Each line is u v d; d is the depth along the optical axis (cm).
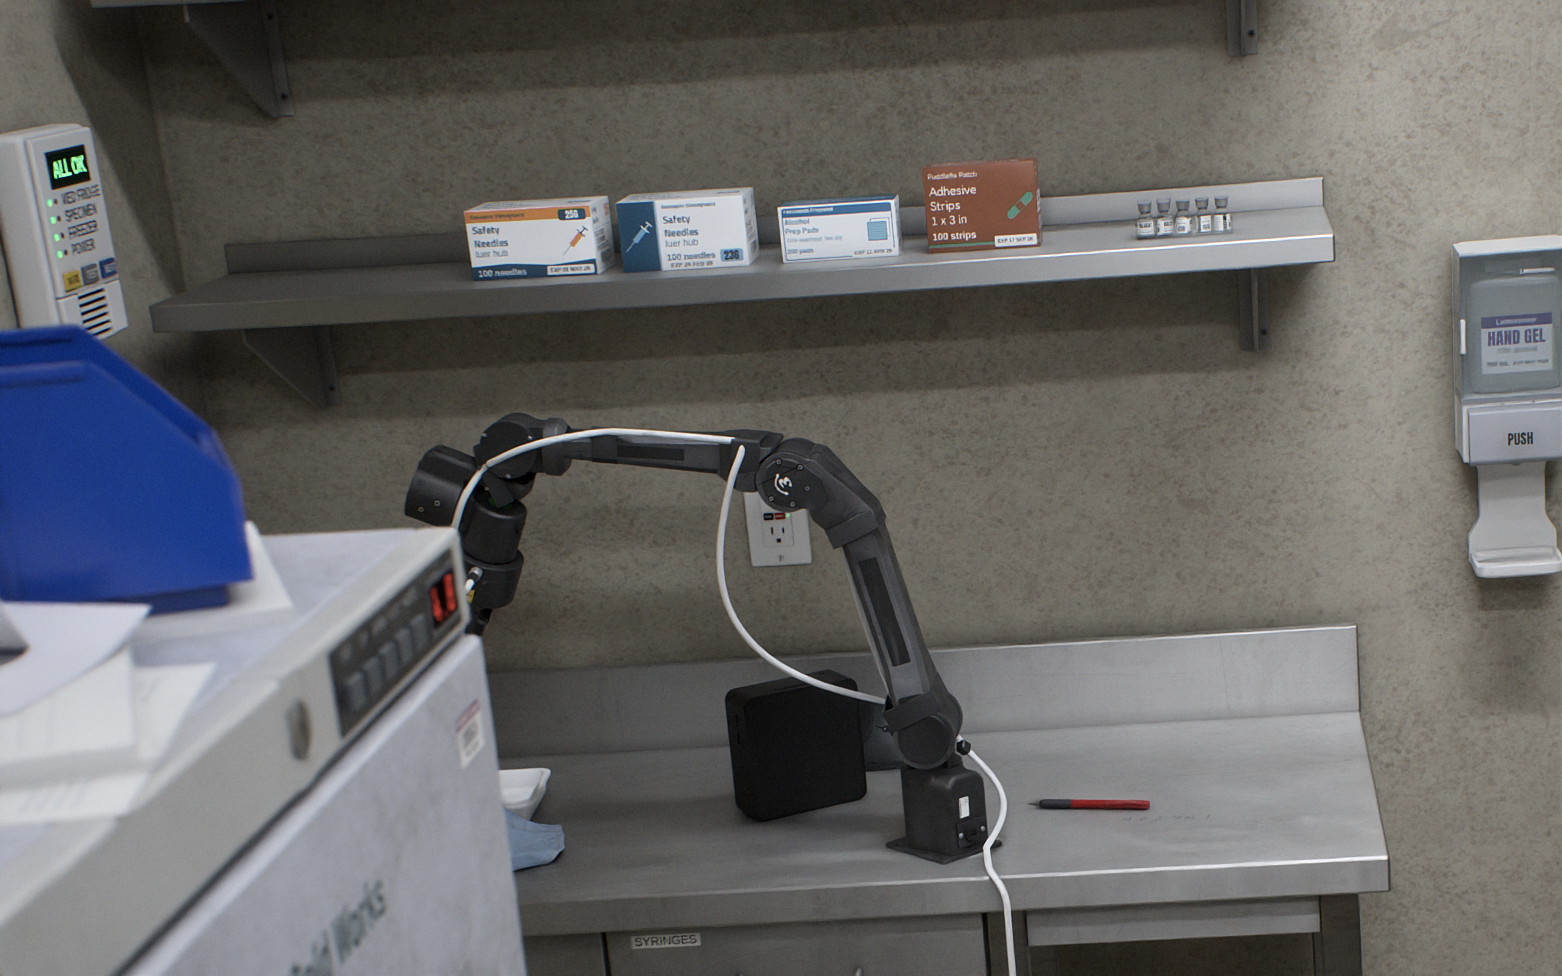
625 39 314.1
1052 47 312.1
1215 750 319.0
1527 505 323.4
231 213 322.1
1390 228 316.1
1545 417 310.5
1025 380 323.1
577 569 332.4
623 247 300.4
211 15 299.0
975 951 289.6
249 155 320.0
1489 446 311.4
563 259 301.1
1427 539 326.4
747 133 316.4
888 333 322.3
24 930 94.5
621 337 323.9
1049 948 332.1
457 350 325.4
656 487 329.0
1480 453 311.5
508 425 280.8
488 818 149.7
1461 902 339.5
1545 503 324.5
